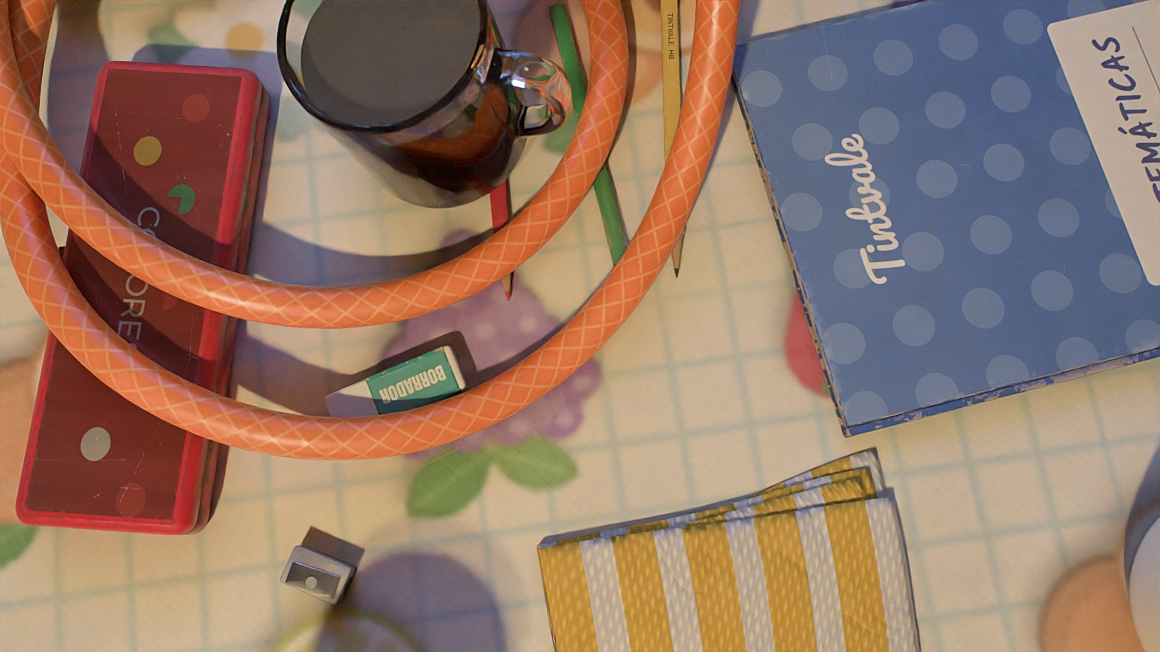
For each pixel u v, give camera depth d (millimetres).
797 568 368
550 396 391
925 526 379
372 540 378
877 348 385
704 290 401
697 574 368
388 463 385
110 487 359
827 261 394
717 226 407
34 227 369
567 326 382
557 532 379
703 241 406
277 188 412
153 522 357
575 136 394
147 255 358
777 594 367
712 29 356
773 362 394
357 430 359
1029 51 415
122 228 361
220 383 380
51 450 363
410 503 382
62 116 419
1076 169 402
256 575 376
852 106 409
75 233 382
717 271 403
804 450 386
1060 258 394
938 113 408
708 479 383
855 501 376
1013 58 414
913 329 387
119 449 363
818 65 413
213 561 377
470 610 372
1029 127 407
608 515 380
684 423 388
